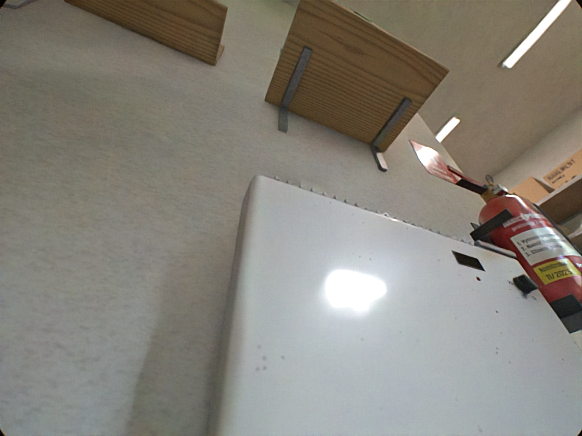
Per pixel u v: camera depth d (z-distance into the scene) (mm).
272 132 578
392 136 737
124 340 232
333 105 672
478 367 266
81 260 259
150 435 201
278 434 163
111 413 200
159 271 284
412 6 1824
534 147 2613
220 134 494
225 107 566
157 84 516
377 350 231
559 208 2136
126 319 243
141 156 379
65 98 391
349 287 265
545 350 329
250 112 596
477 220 727
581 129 2296
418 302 292
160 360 234
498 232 591
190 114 496
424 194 695
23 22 469
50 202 283
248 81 703
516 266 448
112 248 279
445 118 2421
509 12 1851
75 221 281
